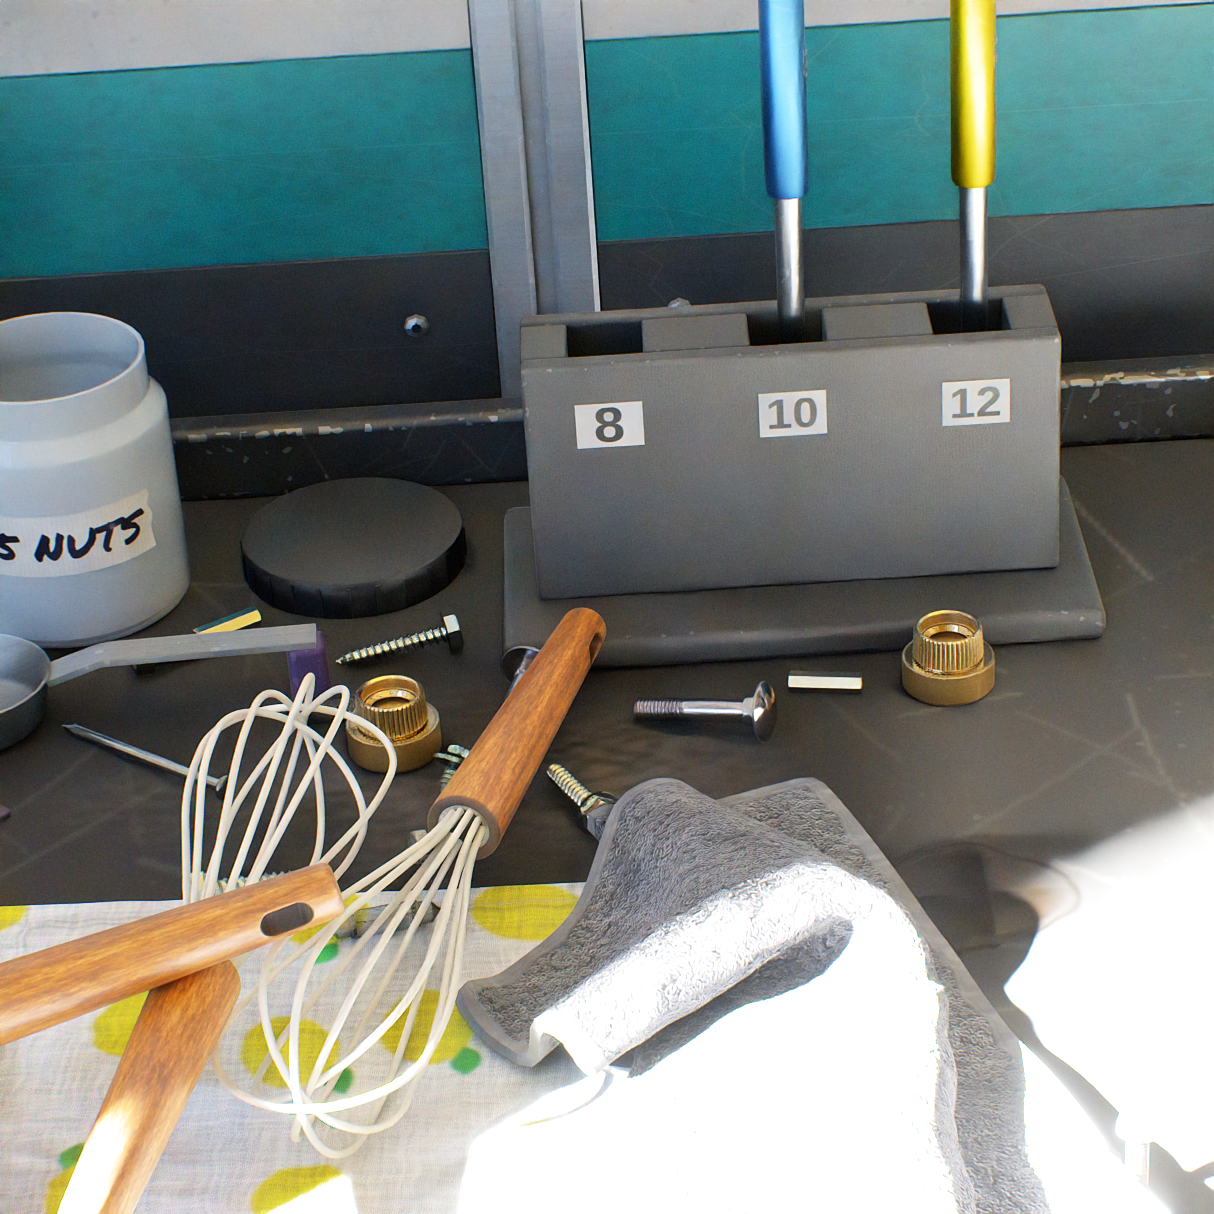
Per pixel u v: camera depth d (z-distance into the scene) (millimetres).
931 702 1088
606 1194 878
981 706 1088
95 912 1013
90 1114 930
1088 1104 913
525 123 1242
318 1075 879
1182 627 1123
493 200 1251
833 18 1222
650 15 1220
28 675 1119
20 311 1272
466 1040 950
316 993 947
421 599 1164
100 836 1051
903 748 1069
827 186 1256
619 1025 909
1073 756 1060
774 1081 906
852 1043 909
